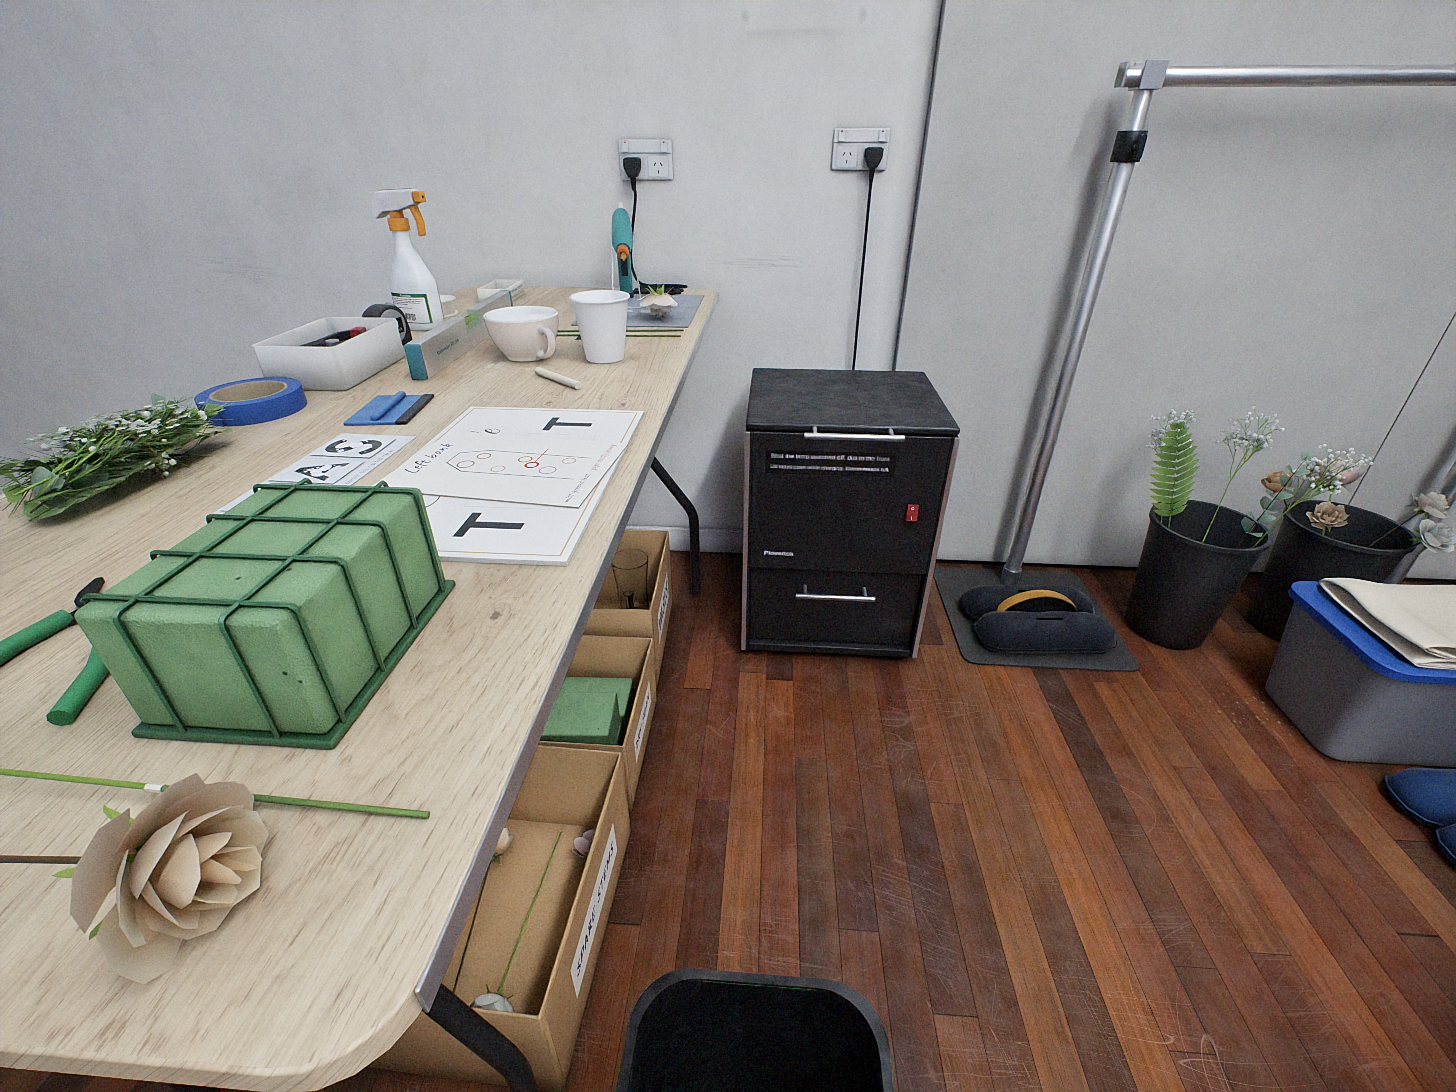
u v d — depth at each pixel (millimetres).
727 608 1677
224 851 267
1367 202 1335
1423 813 1130
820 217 1448
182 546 377
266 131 1439
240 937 273
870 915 1008
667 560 1566
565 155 1422
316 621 344
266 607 327
